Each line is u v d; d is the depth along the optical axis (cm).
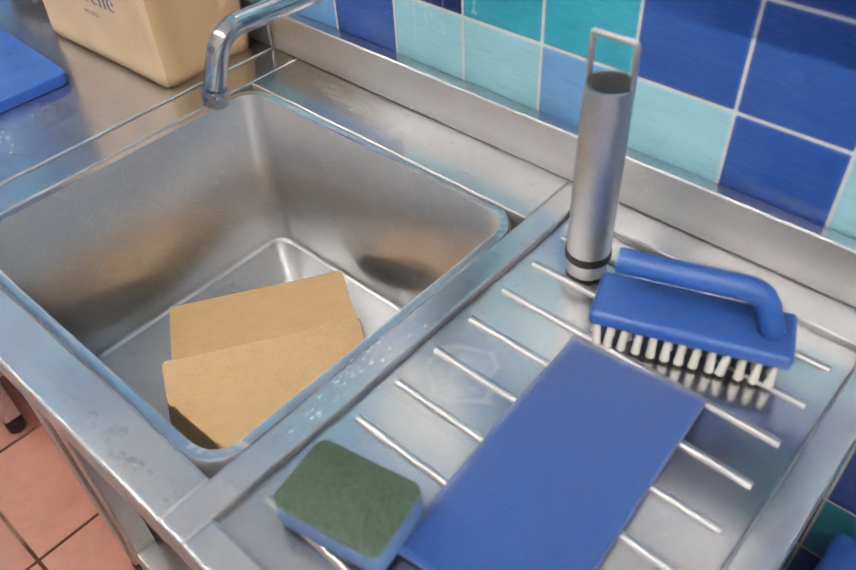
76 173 93.6
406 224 98.4
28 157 96.4
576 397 67.1
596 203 70.9
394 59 97.9
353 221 106.7
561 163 87.9
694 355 68.4
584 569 56.4
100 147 97.3
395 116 99.6
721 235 78.6
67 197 92.7
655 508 60.2
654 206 82.3
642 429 64.6
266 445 64.8
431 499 61.5
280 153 109.9
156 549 133.1
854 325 71.5
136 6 99.4
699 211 78.8
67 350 73.3
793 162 71.3
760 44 67.3
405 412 67.6
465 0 87.0
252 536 59.9
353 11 100.6
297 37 108.4
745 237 76.8
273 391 90.4
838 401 65.6
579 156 69.0
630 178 82.4
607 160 67.7
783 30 65.4
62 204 92.6
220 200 110.9
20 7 127.4
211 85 73.6
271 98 104.4
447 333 73.9
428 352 72.3
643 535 58.6
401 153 93.8
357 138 96.8
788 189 73.1
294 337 93.0
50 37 119.3
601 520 59.0
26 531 158.3
